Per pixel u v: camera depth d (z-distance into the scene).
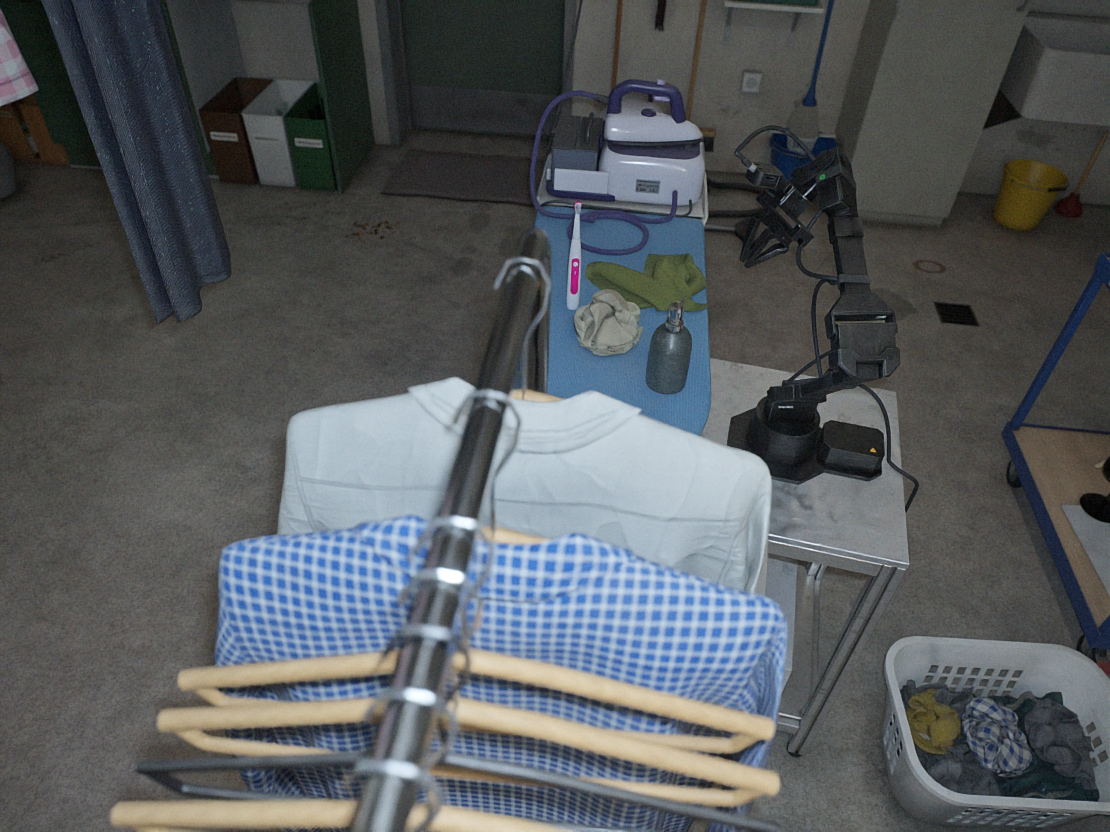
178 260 1.378
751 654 0.632
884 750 1.924
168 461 2.568
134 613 2.156
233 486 2.500
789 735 1.937
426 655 0.376
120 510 2.414
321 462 0.766
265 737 0.846
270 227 3.645
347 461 0.761
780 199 1.315
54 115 3.768
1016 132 3.908
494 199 3.882
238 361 2.944
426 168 4.108
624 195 2.020
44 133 3.927
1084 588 2.106
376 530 0.599
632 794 0.490
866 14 3.629
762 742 0.681
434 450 0.736
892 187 3.705
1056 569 2.369
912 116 3.477
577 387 1.518
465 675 0.405
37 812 1.773
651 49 3.837
